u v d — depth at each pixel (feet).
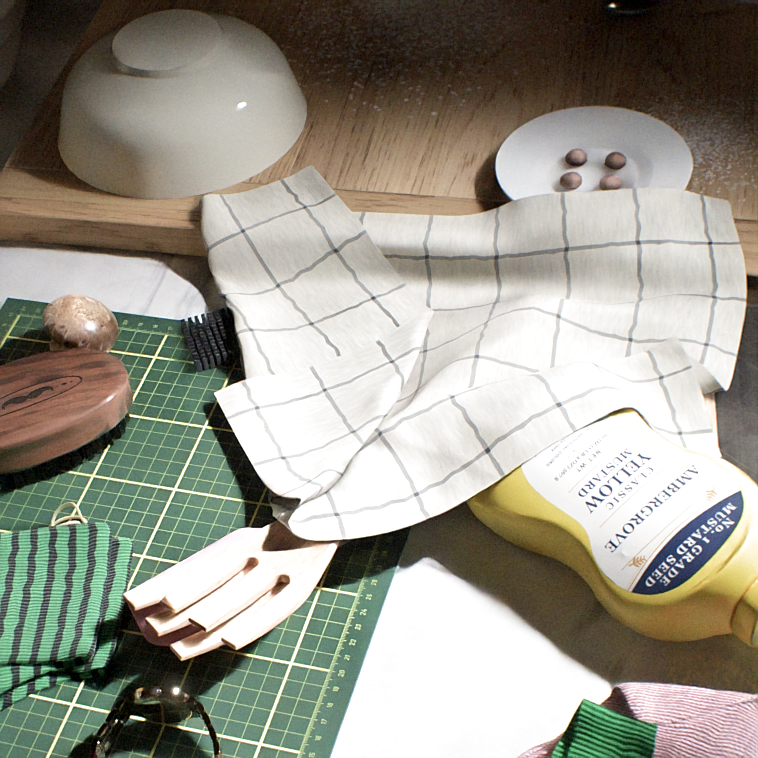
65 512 3.026
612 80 3.611
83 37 3.985
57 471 3.083
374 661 2.728
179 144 3.448
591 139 3.431
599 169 3.375
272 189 3.482
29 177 3.622
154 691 2.586
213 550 2.868
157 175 3.485
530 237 3.243
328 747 2.615
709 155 3.395
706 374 2.935
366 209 3.406
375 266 3.348
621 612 2.636
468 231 3.307
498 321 3.069
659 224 3.203
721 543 2.571
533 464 2.753
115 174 3.517
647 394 2.942
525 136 3.433
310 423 3.090
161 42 3.535
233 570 2.764
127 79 3.491
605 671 2.660
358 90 3.697
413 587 2.823
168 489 3.035
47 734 2.696
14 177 3.629
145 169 3.483
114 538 2.937
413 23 3.856
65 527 2.925
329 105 3.671
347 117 3.632
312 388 3.153
